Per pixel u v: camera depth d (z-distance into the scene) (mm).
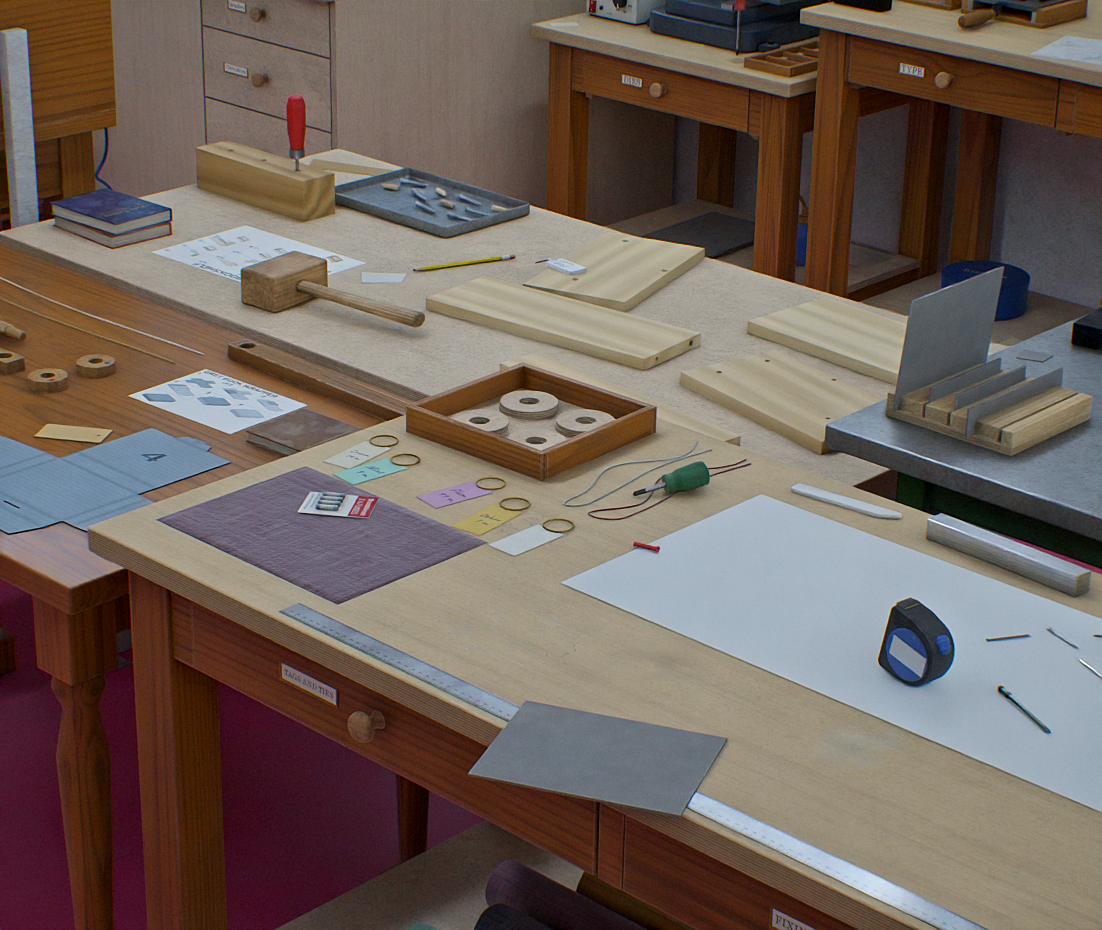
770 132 5263
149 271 3818
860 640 2496
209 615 2663
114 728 4043
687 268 3871
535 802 2369
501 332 3592
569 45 5557
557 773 2235
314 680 2562
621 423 2945
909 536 2737
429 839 3745
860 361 3460
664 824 2199
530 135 5921
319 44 5419
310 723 2589
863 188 5973
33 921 3521
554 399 3054
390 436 2971
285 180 4068
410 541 2698
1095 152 5498
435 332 3587
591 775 2233
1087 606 2582
